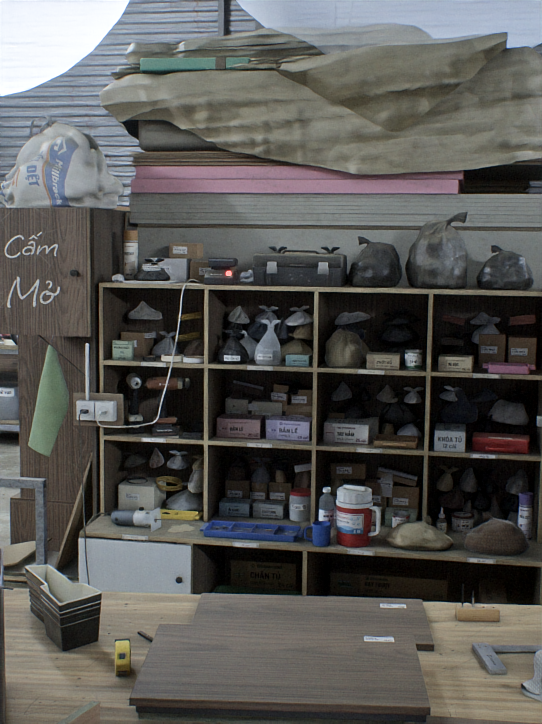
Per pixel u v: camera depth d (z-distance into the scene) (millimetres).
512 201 4692
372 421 4752
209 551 4739
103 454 4757
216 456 4831
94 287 4677
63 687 2377
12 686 2379
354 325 4750
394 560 4912
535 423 4719
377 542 4423
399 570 4838
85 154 4660
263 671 2303
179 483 5068
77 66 8836
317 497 4673
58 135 4755
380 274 4491
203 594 2952
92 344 4709
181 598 2970
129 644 2464
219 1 8455
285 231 4895
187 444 5038
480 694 2366
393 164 4681
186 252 4818
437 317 4747
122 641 2472
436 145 4644
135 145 8807
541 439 4392
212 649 2422
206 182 4924
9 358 8537
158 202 4999
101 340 4697
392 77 4542
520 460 4750
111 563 4497
